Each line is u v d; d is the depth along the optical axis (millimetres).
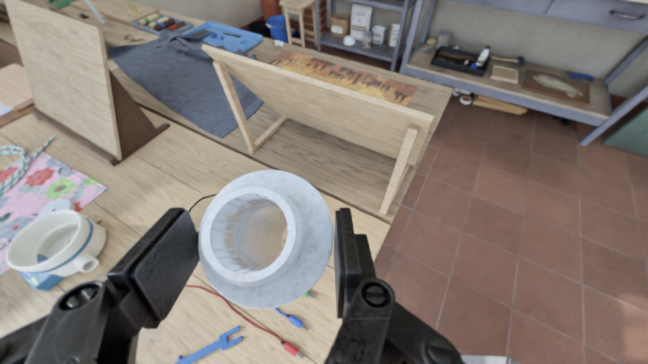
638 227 1377
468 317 1126
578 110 1621
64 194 588
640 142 1632
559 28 1785
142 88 854
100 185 603
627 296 1168
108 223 543
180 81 869
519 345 1060
